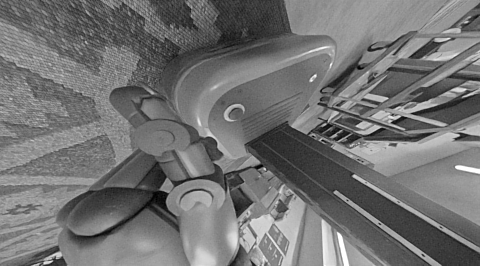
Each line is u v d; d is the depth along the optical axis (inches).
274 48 6.08
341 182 10.07
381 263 7.31
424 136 30.63
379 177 9.94
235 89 5.87
